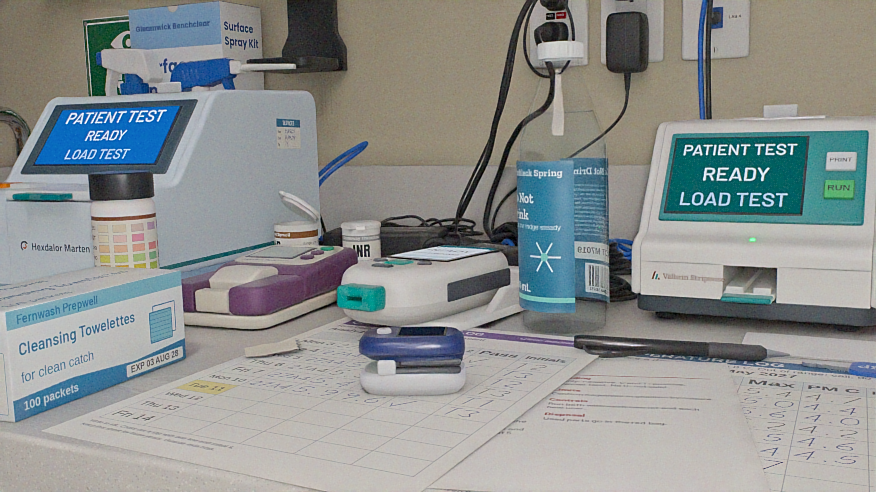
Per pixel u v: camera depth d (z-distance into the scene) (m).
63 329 0.506
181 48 1.157
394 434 0.441
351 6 1.162
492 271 0.697
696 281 0.657
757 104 0.964
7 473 0.464
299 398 0.503
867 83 0.915
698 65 0.920
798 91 0.944
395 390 0.497
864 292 0.607
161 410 0.490
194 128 0.793
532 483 0.379
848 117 0.739
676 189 0.693
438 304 0.638
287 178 0.921
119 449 0.435
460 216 1.059
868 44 0.910
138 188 0.644
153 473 0.419
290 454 0.420
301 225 0.860
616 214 1.025
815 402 0.478
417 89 1.137
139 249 0.648
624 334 0.641
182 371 0.572
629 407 0.475
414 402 0.489
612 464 0.397
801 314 0.628
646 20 0.982
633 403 0.481
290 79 1.218
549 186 0.620
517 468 0.395
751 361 0.561
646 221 0.693
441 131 1.130
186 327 0.700
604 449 0.415
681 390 0.501
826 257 0.615
